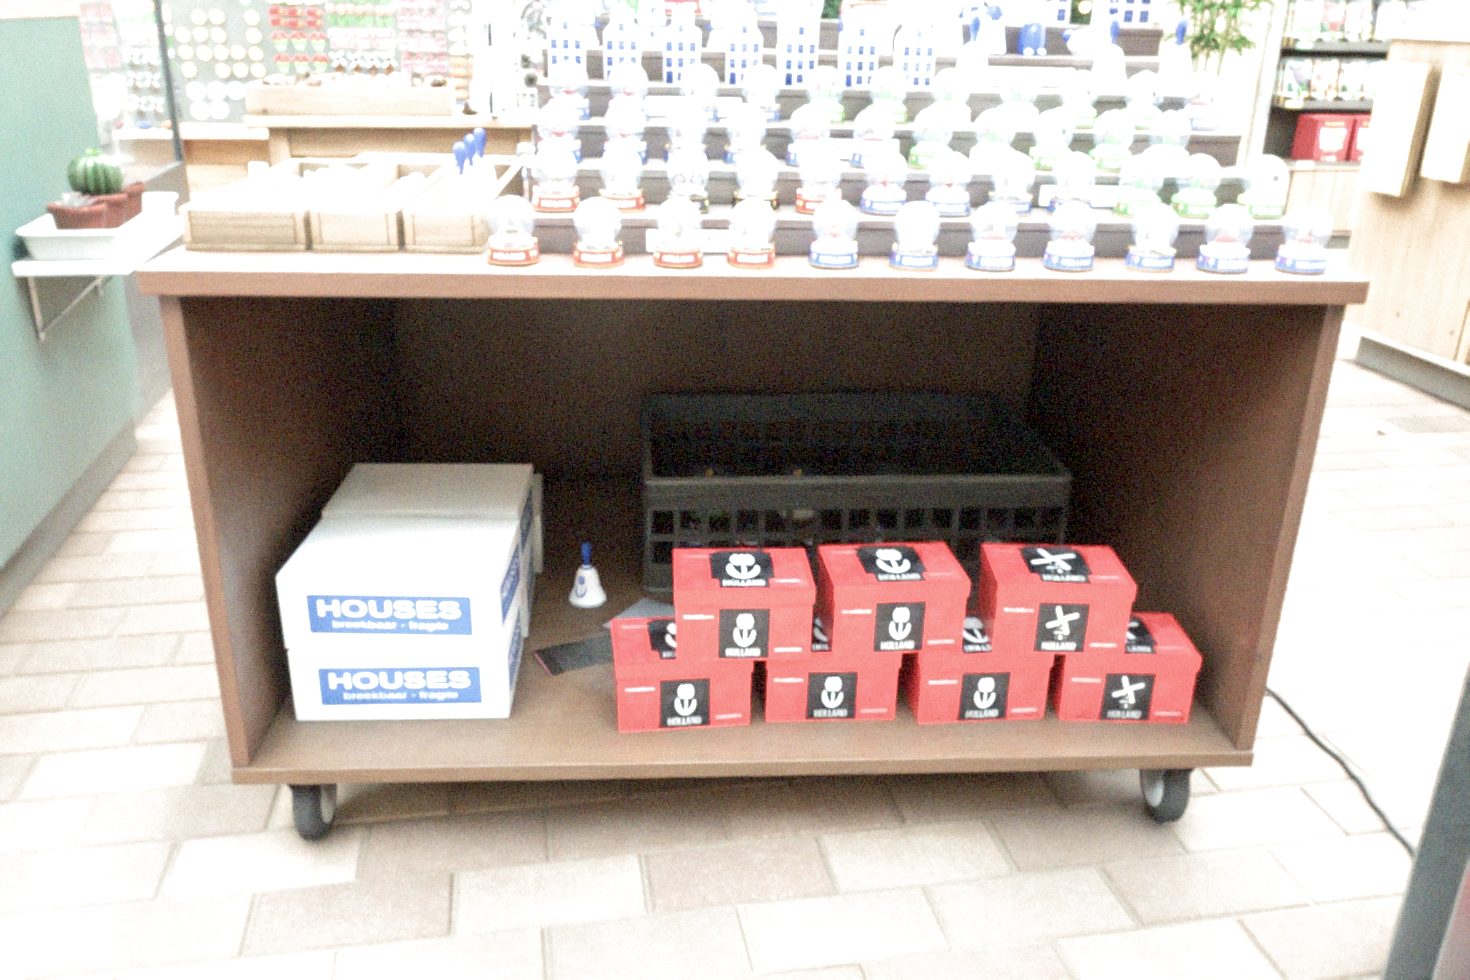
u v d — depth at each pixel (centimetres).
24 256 201.2
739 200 122.4
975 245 117.2
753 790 152.4
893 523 195.1
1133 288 115.4
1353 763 161.2
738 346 207.5
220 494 122.0
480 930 128.7
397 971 122.7
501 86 254.1
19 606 193.8
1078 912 132.9
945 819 148.0
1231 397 138.7
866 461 216.8
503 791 151.0
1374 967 126.1
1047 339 203.9
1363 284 116.6
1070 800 151.9
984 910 132.9
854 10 143.9
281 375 142.0
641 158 128.1
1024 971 124.6
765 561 140.0
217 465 121.2
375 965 123.4
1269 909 134.3
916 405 205.3
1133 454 167.3
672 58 141.1
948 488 169.0
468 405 208.5
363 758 132.6
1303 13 500.7
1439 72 307.1
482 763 132.2
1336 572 216.6
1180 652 140.3
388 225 117.8
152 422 278.7
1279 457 128.1
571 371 207.4
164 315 112.2
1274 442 129.1
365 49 451.6
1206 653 145.2
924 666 138.3
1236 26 463.1
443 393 207.4
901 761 134.9
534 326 204.1
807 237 121.3
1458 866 119.5
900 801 150.9
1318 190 512.1
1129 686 141.0
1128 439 169.0
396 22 450.2
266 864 137.4
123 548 215.2
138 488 241.2
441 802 148.7
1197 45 510.4
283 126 316.4
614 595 170.5
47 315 210.1
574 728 138.9
